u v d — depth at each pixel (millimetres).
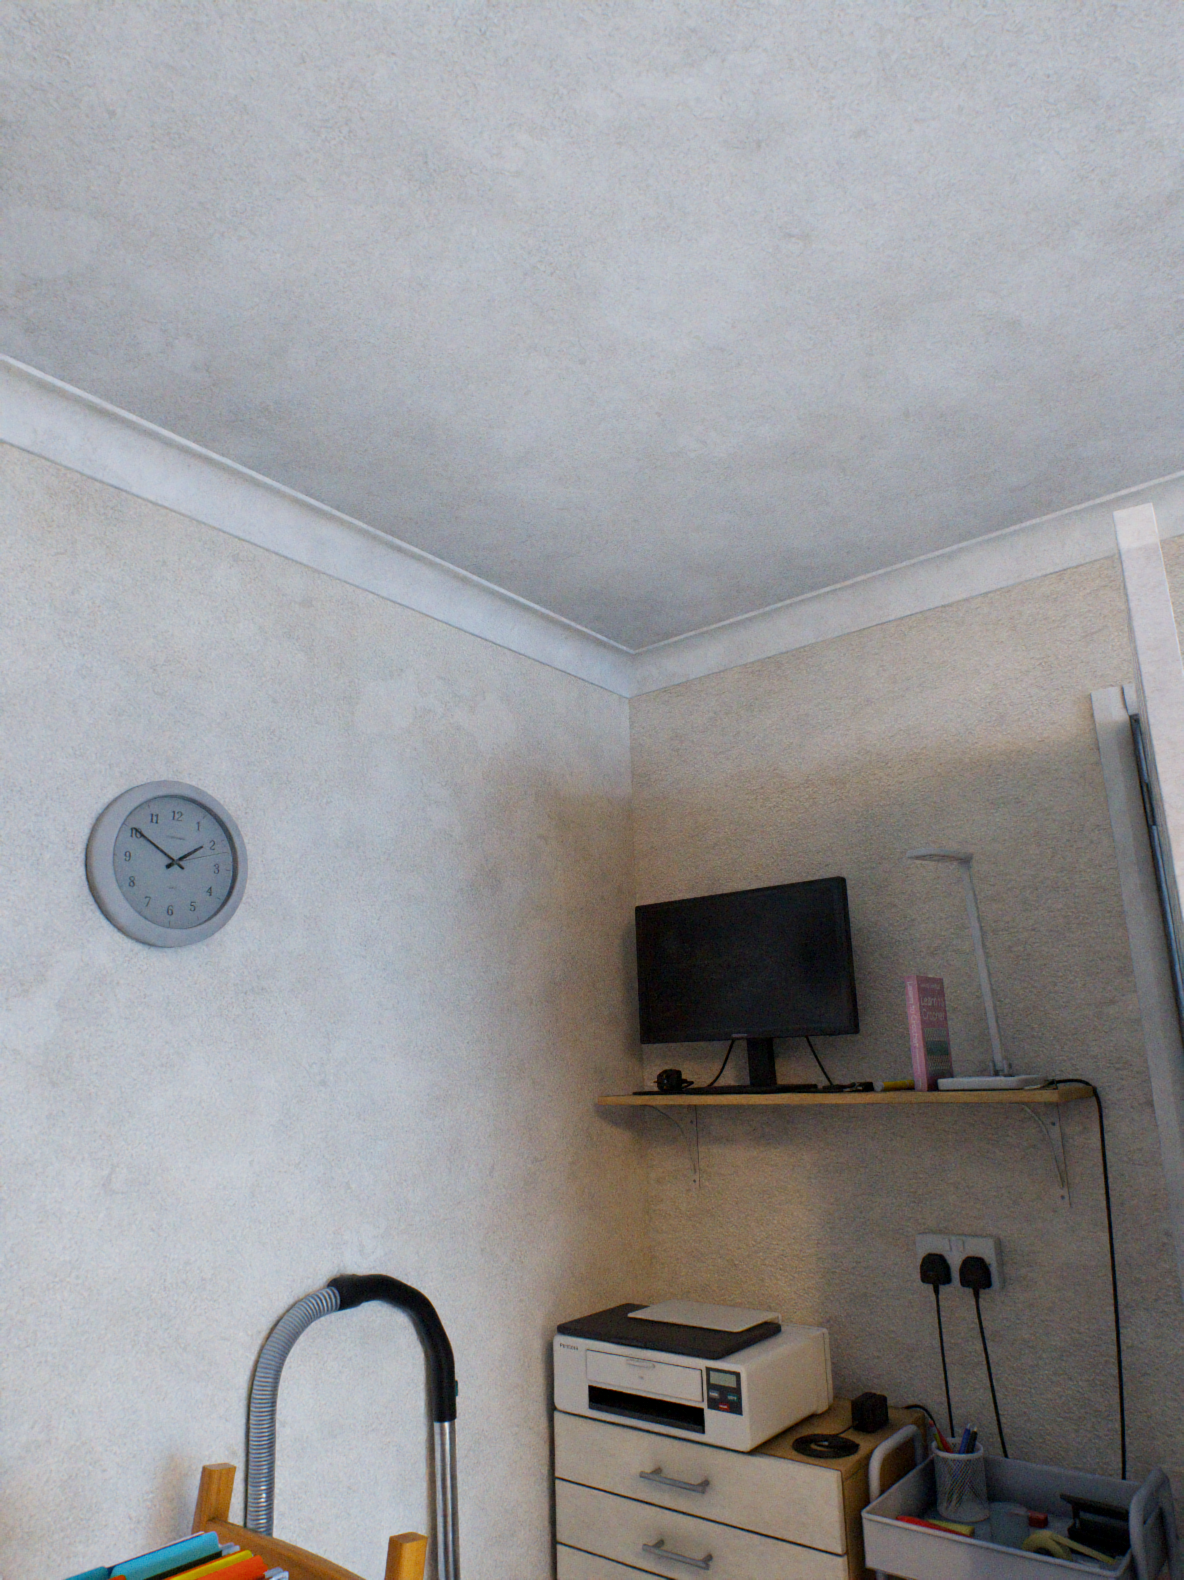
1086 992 1827
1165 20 1003
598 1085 2253
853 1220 2016
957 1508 1666
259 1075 1621
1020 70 1053
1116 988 1798
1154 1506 1580
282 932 1702
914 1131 1973
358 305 1356
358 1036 1782
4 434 1477
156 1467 1390
